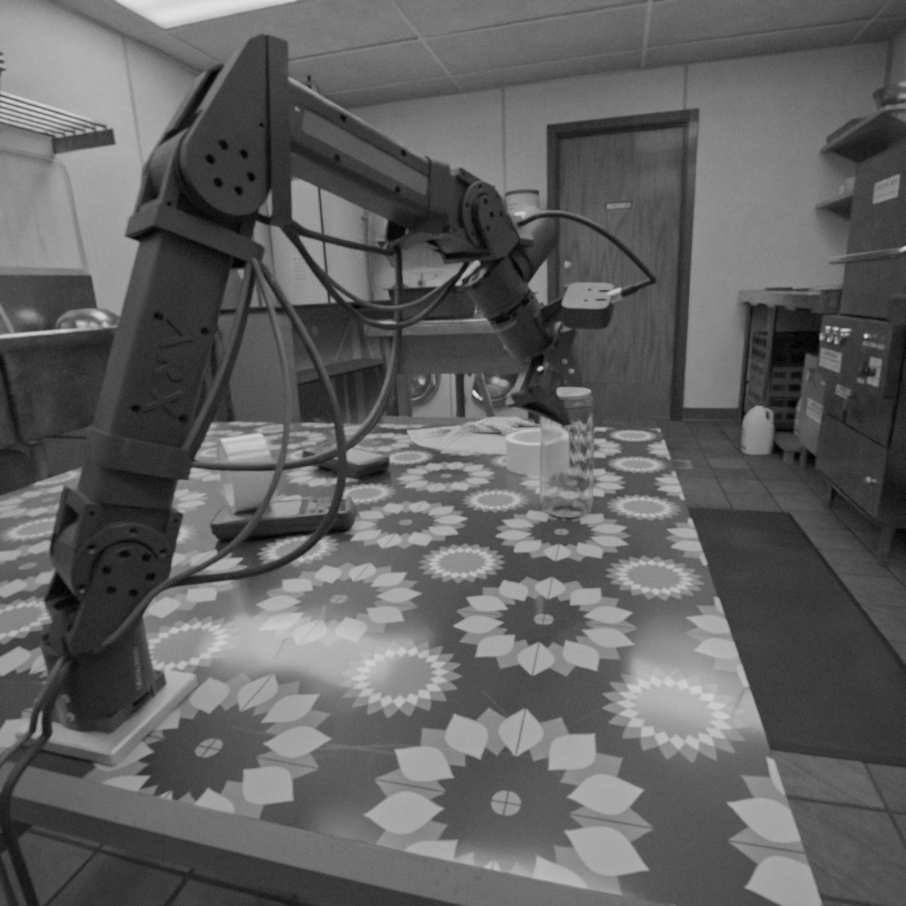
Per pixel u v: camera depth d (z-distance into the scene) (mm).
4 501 880
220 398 387
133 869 1039
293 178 4111
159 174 372
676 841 294
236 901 977
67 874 1031
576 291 592
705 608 507
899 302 1714
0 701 422
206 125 349
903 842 1024
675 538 650
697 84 3756
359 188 461
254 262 385
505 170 4198
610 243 4213
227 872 353
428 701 406
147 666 397
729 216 3909
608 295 575
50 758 366
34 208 2563
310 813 320
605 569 586
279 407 2166
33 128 2510
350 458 941
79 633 347
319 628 503
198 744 374
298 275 4068
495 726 380
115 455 357
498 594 547
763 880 271
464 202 524
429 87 4005
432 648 468
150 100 3185
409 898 318
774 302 3083
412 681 428
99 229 2900
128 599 364
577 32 3216
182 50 3221
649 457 962
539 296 4373
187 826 335
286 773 348
